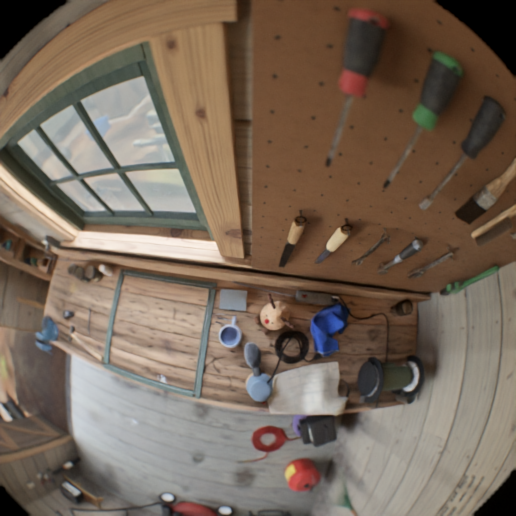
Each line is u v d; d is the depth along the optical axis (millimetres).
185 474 1309
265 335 878
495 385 268
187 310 937
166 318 925
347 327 909
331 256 589
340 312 886
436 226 325
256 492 1247
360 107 162
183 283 964
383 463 709
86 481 994
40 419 1182
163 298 957
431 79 71
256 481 1302
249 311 937
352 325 911
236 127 249
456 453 275
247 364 866
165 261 956
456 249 375
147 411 1524
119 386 1585
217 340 898
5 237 709
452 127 121
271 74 148
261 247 603
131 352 873
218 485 1276
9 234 712
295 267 727
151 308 938
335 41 91
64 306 929
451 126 121
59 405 1415
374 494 577
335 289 874
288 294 943
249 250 695
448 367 589
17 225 644
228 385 837
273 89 167
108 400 1526
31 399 1349
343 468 1084
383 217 357
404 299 893
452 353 592
